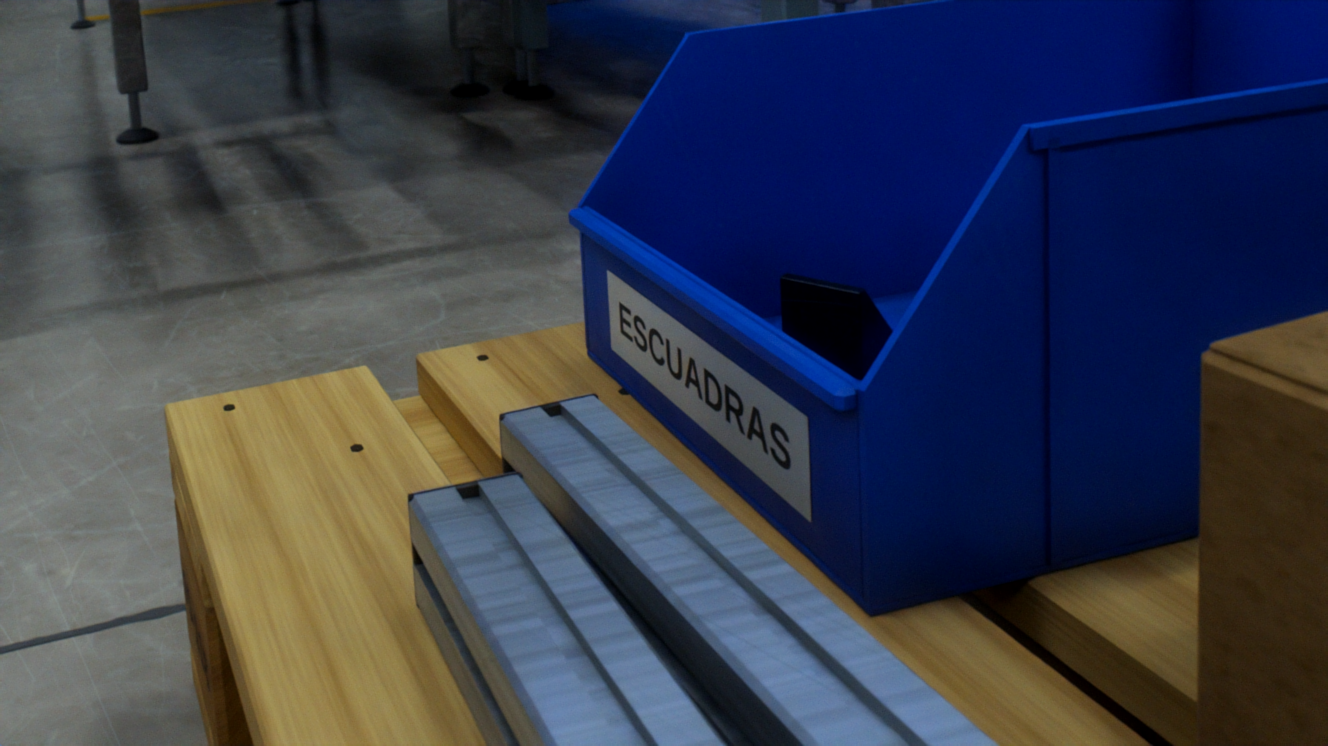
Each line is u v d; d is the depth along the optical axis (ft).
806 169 1.974
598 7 8.393
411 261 3.777
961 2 2.003
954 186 2.040
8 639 2.105
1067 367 1.287
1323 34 1.892
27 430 2.870
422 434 1.874
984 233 1.245
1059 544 1.305
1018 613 1.328
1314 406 0.820
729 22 7.409
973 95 2.028
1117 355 1.300
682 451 1.625
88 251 4.128
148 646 2.055
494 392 1.837
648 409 1.734
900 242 2.028
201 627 1.691
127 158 5.335
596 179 1.896
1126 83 2.093
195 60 7.632
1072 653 1.261
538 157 4.814
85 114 6.312
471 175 4.645
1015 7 2.027
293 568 1.437
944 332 1.248
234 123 5.831
